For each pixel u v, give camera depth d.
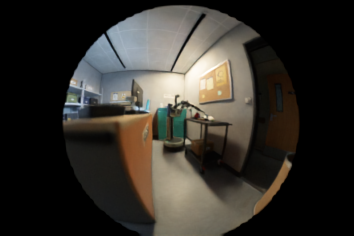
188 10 0.387
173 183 0.887
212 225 0.286
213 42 1.100
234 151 1.026
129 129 0.308
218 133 1.397
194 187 0.816
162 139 2.540
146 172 0.597
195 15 0.485
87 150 0.165
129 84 2.303
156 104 2.747
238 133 0.979
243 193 0.555
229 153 1.118
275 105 0.983
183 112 2.631
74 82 0.500
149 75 2.490
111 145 0.205
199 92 1.956
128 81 2.268
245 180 0.752
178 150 1.834
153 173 1.051
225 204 0.493
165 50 1.485
